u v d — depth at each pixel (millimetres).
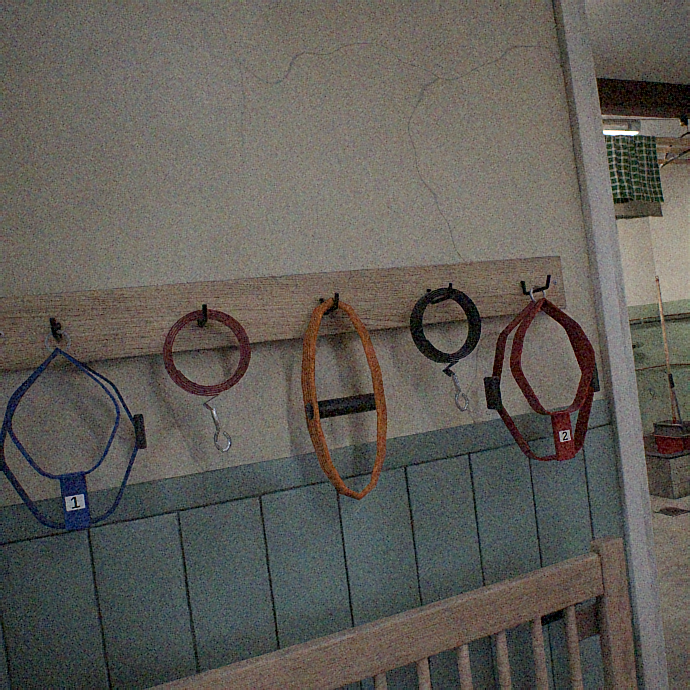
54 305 747
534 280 995
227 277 850
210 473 820
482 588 814
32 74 773
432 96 979
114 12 812
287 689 694
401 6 967
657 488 4081
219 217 851
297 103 897
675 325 4911
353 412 825
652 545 1079
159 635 787
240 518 831
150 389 806
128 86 815
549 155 1052
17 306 732
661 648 1076
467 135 997
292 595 849
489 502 966
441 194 974
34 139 771
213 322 813
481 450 975
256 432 853
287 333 848
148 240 816
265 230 872
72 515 688
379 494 902
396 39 961
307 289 861
